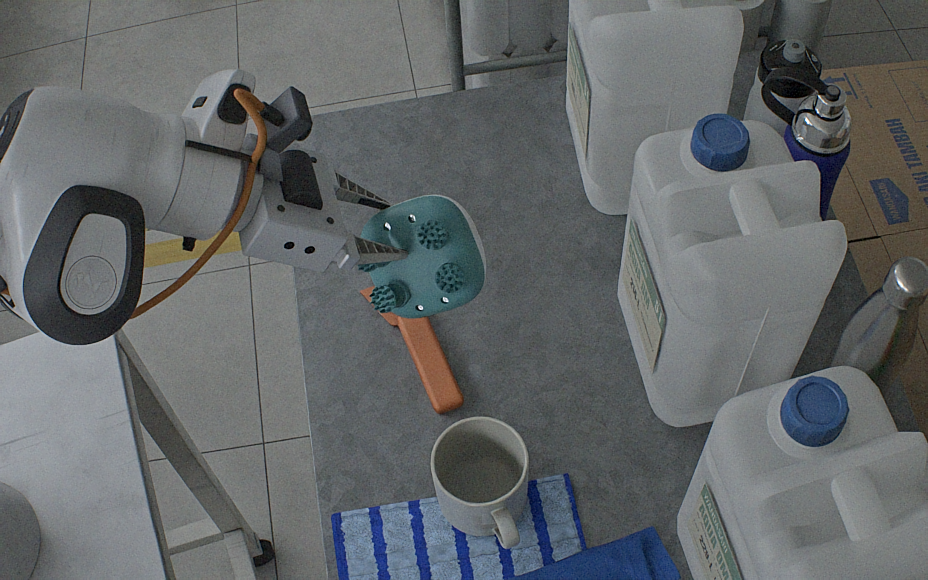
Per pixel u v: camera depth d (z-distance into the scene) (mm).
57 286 685
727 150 874
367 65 2418
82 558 984
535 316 1123
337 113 1285
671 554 981
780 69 973
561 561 963
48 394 1080
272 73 2424
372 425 1069
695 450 1034
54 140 682
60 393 1080
